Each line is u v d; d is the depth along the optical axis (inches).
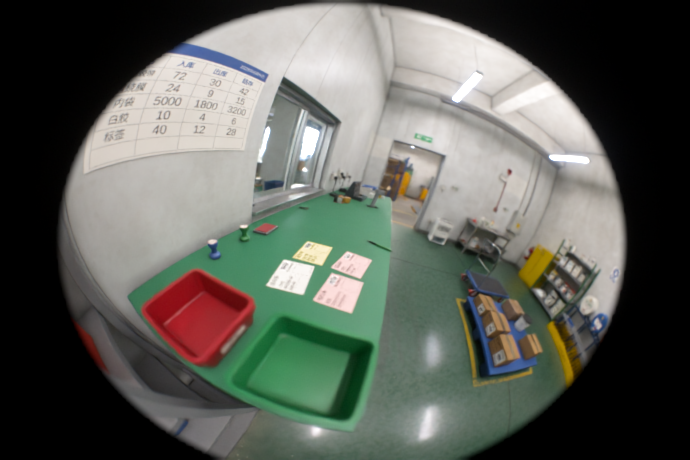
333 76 27.09
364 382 7.29
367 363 9.02
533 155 78.82
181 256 17.50
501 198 116.14
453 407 20.47
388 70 63.91
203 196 18.35
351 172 97.93
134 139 4.84
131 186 7.38
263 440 9.35
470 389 25.70
